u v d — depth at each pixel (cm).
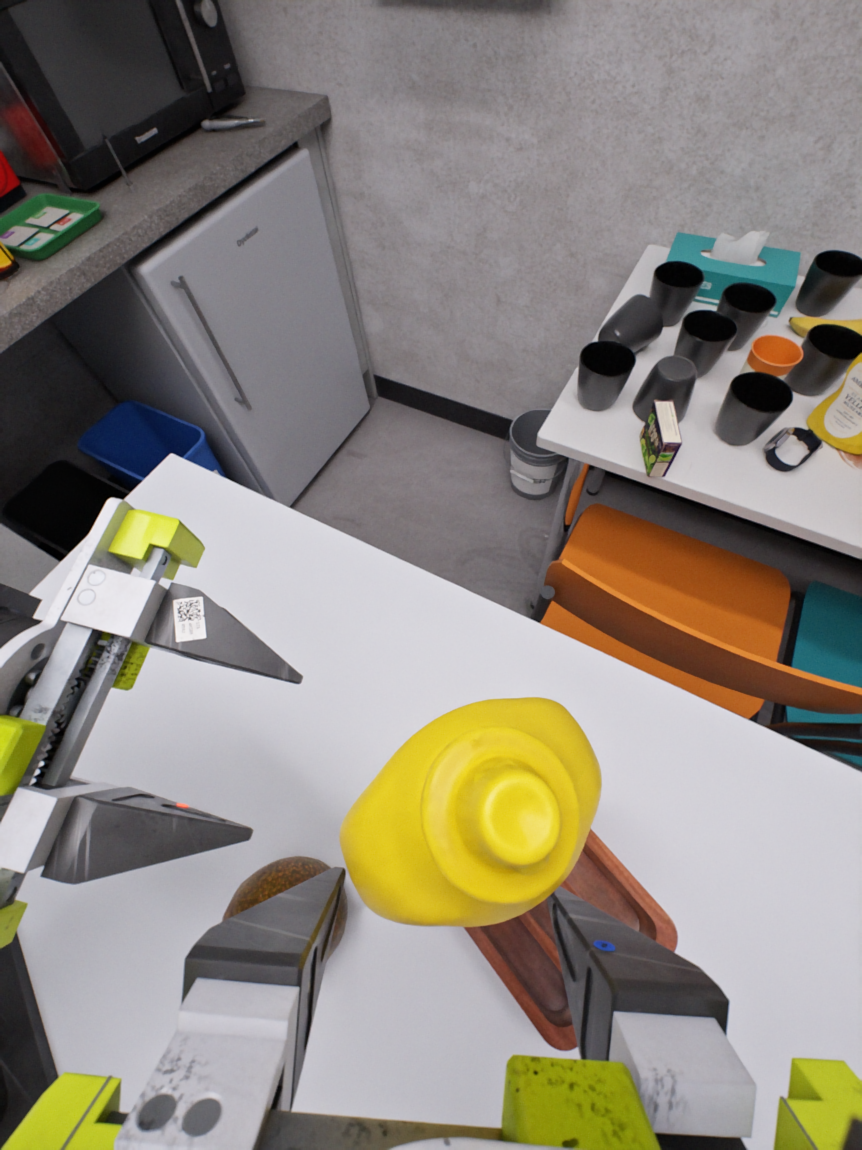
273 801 38.3
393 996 31.9
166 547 19.8
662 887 33.9
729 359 82.1
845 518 65.5
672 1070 9.0
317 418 154.5
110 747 41.2
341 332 147.8
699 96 80.8
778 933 32.1
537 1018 28.2
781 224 89.1
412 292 142.8
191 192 91.3
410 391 178.2
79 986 33.2
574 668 41.9
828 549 142.7
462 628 44.4
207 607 19.2
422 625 44.8
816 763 37.0
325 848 36.5
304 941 11.1
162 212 88.2
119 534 19.7
